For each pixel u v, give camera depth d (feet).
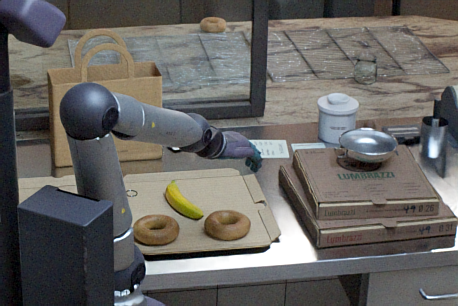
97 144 6.693
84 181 6.882
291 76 11.358
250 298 11.235
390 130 10.118
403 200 8.597
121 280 7.241
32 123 10.415
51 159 9.952
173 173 9.578
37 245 6.760
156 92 9.621
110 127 6.670
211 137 7.628
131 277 7.257
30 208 6.695
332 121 9.954
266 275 8.400
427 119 9.825
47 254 6.745
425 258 8.441
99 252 6.716
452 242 8.520
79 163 6.815
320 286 11.235
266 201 9.092
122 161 9.871
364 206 8.566
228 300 11.227
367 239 8.547
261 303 11.271
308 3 13.874
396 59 11.685
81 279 6.680
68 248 6.638
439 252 8.427
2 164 6.933
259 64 10.308
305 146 9.996
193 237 8.722
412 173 8.938
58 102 9.557
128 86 9.571
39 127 10.437
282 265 8.372
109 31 9.692
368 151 9.167
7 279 7.291
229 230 8.598
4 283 7.310
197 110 10.468
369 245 8.537
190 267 8.376
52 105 9.584
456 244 8.492
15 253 7.223
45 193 6.846
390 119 10.433
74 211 6.647
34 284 6.901
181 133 7.353
